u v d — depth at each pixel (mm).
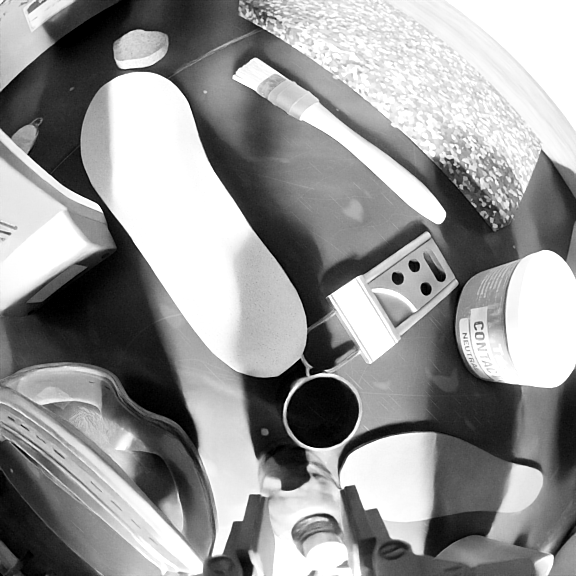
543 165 281
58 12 145
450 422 201
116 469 99
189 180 181
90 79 197
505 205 221
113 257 179
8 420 92
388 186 224
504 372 169
